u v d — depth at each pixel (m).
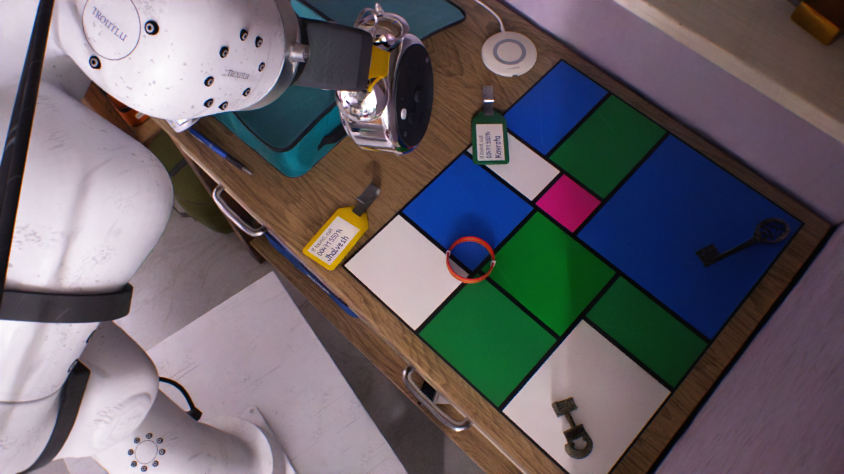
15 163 0.225
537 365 0.816
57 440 0.356
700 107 0.936
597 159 0.942
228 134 0.976
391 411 1.500
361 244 0.894
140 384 0.399
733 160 0.937
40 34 0.253
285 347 0.870
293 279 1.500
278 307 0.894
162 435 0.554
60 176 0.279
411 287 0.864
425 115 0.652
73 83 0.336
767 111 0.855
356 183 0.935
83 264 0.291
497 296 0.856
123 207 0.291
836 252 0.792
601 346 0.824
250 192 0.933
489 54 1.018
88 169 0.284
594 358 0.818
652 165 0.935
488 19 1.060
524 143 0.956
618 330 0.833
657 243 0.883
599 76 1.006
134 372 0.395
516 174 0.934
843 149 0.811
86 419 0.374
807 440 0.449
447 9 1.044
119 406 0.387
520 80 1.006
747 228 0.889
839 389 0.467
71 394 0.354
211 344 0.874
